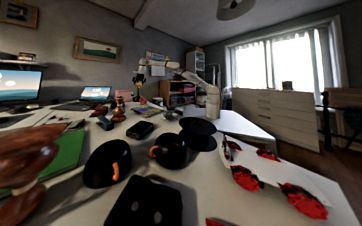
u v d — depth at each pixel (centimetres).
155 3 102.1
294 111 111.1
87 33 113.7
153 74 165.4
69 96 101.7
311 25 132.4
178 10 129.5
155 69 169.8
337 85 118.5
